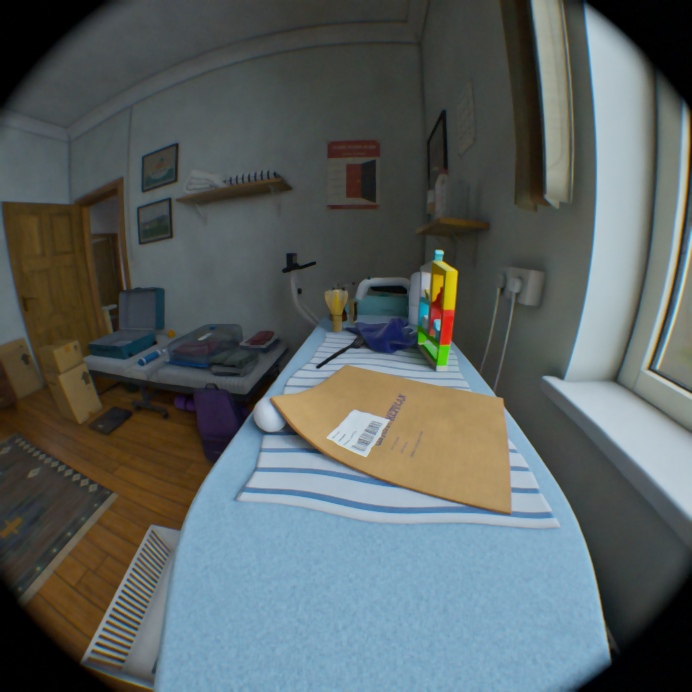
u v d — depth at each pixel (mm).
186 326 2255
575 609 81
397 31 1117
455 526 169
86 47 730
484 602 106
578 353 366
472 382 408
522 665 63
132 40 845
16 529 511
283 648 87
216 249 1962
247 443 271
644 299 295
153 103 1478
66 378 1251
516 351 582
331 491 212
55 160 1518
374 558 150
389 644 90
